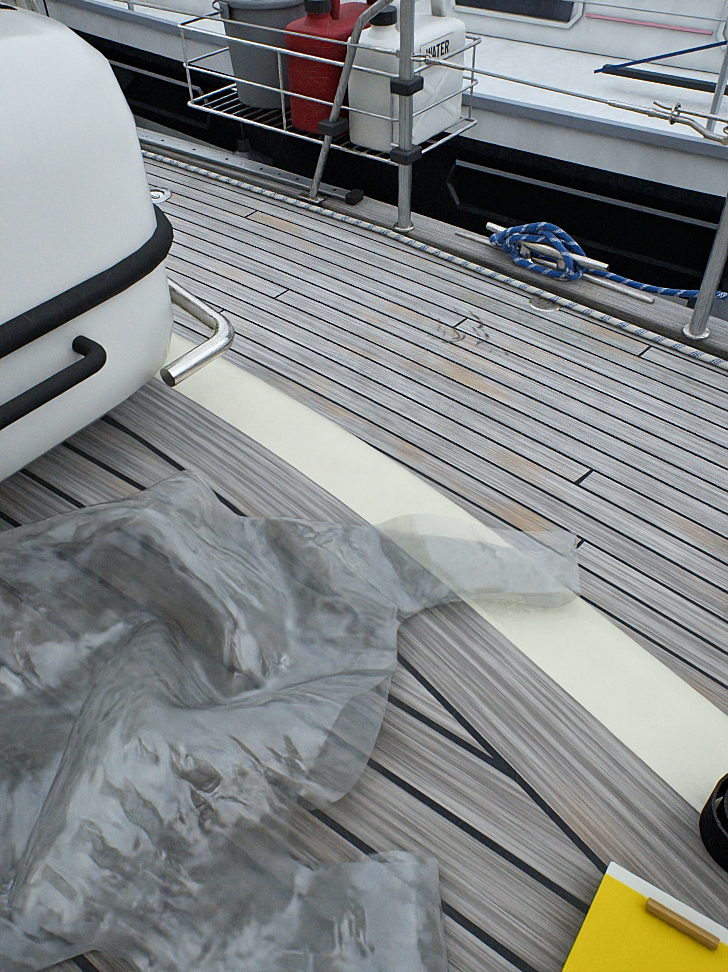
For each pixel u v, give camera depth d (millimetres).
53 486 642
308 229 1685
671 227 2562
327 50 1588
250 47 1743
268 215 1735
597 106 2671
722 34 2757
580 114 2542
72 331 547
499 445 1180
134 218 559
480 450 1173
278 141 3472
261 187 1827
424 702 495
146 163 1946
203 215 1741
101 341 571
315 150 3353
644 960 379
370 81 1562
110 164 526
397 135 1605
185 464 657
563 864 425
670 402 1244
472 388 1280
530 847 432
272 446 673
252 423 696
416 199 3189
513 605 549
